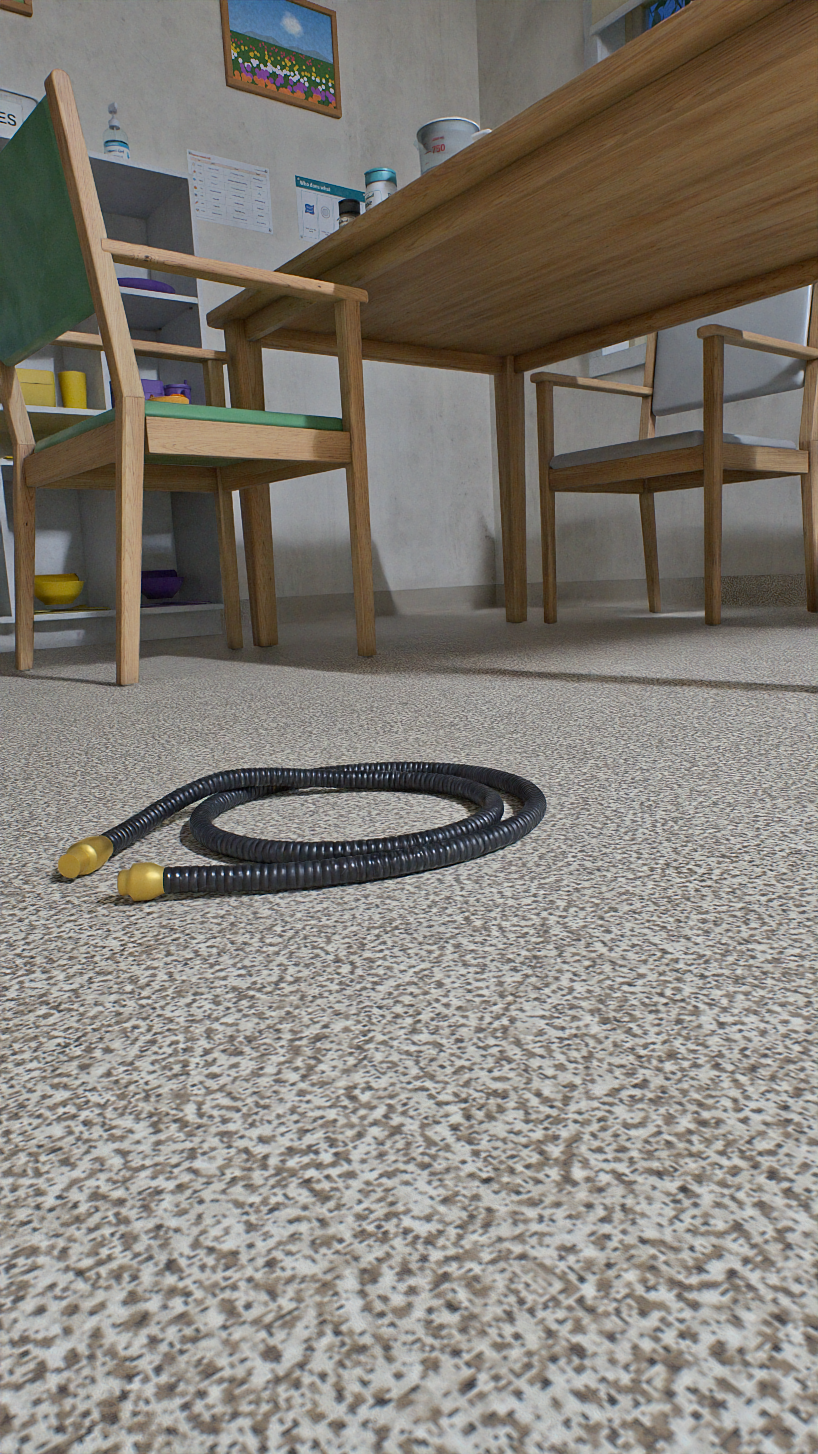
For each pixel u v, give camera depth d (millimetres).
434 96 3485
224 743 867
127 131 2835
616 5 3011
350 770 643
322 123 3221
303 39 3135
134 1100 268
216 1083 274
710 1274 191
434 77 3477
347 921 399
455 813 571
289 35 3103
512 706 1013
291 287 1545
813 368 2307
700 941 360
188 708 1132
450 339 2294
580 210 1509
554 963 346
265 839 484
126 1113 261
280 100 3110
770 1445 154
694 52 1059
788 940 356
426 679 1319
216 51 2974
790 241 1707
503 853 485
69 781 727
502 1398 165
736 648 1551
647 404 2697
